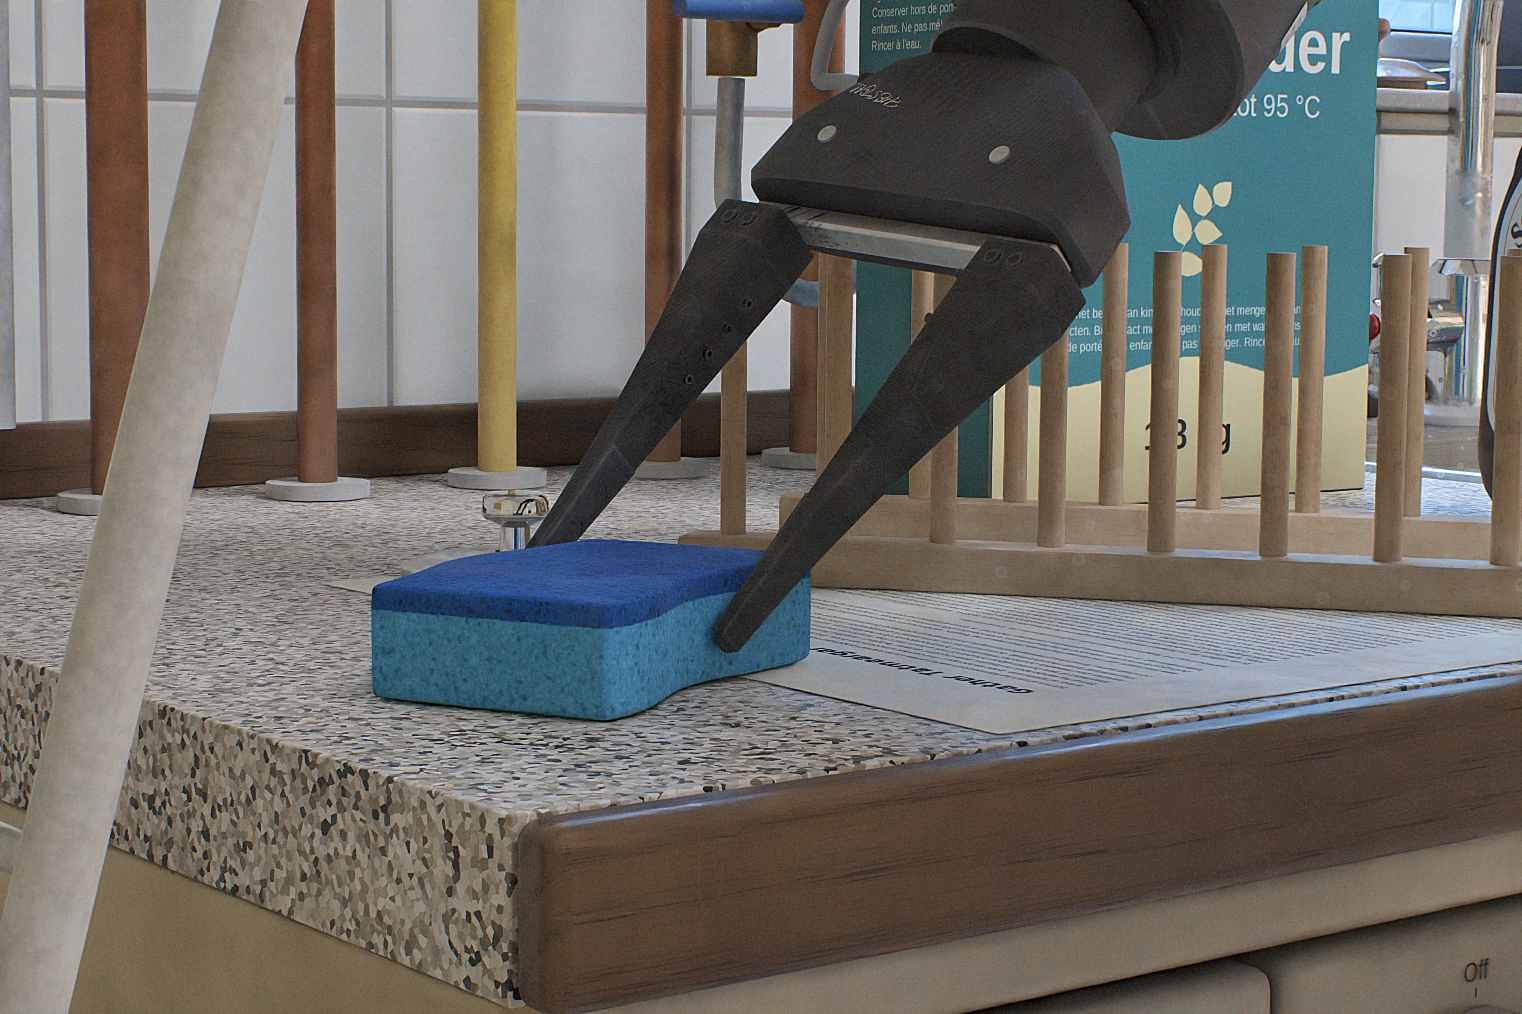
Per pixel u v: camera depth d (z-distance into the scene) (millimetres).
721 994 635
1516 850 797
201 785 657
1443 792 701
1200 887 654
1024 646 763
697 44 1286
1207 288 958
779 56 1314
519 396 1246
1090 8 769
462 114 1217
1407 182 1577
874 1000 661
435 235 1214
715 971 571
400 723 649
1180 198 1112
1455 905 786
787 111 1319
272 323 1172
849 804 588
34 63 1102
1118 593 849
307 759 617
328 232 1102
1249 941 736
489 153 1145
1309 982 747
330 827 611
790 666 728
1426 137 1583
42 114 1106
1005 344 718
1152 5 772
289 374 1179
